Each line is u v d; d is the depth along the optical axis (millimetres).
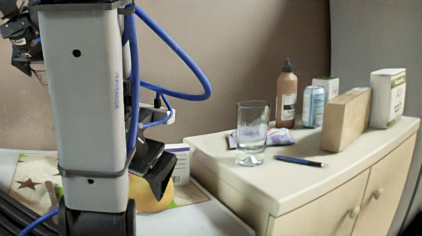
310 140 645
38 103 906
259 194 436
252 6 1174
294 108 776
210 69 1094
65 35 214
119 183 233
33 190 555
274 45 1191
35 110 901
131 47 264
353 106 560
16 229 343
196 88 1070
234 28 1139
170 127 1028
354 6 1114
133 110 271
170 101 1037
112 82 226
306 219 407
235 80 1120
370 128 621
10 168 657
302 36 1244
